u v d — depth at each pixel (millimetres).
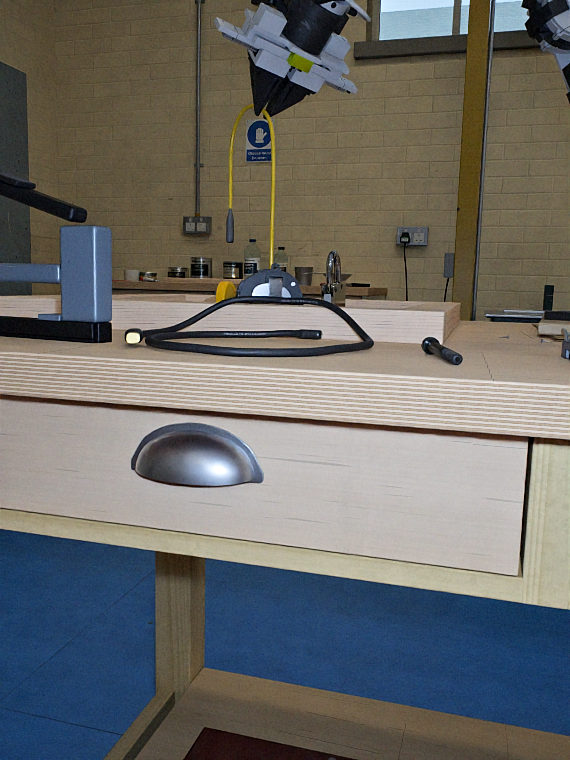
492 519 444
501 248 3204
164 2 3500
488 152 3166
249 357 466
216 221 3572
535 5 754
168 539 517
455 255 2820
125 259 3744
